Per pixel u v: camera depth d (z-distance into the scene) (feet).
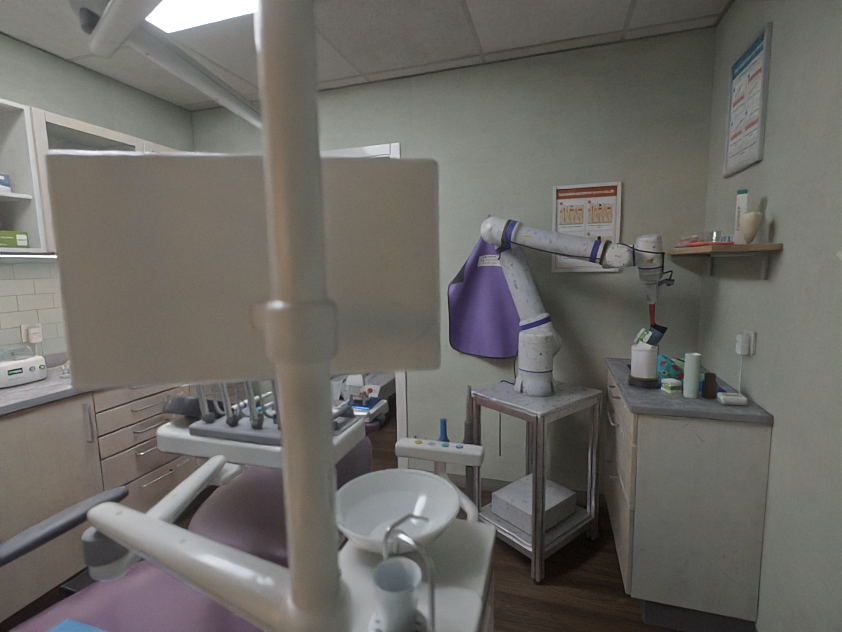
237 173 1.855
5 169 5.953
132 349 1.867
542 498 5.834
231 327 1.923
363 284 1.997
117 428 6.371
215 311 1.904
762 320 4.867
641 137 6.932
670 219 6.944
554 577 6.094
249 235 1.891
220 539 3.828
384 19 6.110
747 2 5.403
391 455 10.120
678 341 7.118
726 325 5.884
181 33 6.354
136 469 6.673
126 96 8.097
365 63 7.421
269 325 1.352
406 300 2.038
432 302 2.060
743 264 5.385
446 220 8.070
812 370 3.910
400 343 2.057
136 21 2.201
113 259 1.814
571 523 6.548
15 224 6.024
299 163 1.302
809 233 3.993
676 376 5.873
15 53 6.433
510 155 7.581
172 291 1.866
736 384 5.529
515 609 5.544
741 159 5.427
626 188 7.085
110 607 3.031
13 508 5.156
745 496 4.761
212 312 1.903
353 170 1.931
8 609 5.125
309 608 1.467
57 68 6.975
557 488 6.946
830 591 3.605
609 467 7.001
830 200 3.696
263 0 1.248
